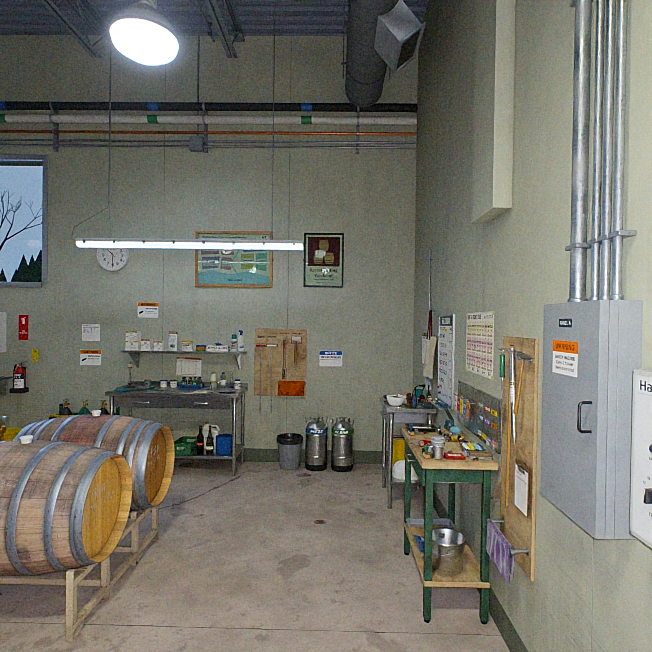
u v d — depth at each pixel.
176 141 5.355
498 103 2.390
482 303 2.855
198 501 4.220
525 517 2.126
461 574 2.614
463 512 3.209
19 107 5.332
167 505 4.119
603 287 1.473
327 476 4.955
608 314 1.358
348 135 5.382
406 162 5.372
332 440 5.171
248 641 2.383
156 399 4.900
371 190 5.383
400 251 5.384
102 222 5.445
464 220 3.288
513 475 2.276
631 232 1.389
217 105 5.273
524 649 2.159
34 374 5.479
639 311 1.357
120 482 2.791
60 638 2.386
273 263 5.413
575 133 1.635
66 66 5.434
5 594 2.759
